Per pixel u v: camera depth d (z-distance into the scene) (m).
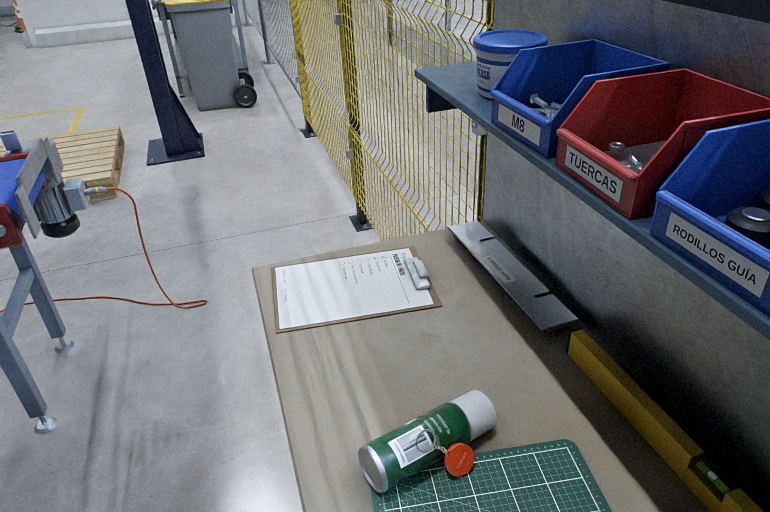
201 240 3.146
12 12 9.729
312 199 3.498
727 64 0.646
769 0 0.584
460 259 1.246
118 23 7.633
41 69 6.535
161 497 1.813
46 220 2.194
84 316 2.620
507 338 1.026
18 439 2.036
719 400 0.761
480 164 1.493
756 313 0.466
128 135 4.588
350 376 0.965
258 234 3.172
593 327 1.015
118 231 3.274
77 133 4.242
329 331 1.065
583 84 0.697
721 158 0.550
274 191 3.615
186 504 1.788
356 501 0.768
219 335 2.463
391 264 1.235
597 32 0.847
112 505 1.797
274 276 1.219
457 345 1.017
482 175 1.514
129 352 2.398
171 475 1.880
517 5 1.042
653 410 0.811
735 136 0.541
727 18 0.635
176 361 2.339
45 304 2.297
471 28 7.294
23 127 4.871
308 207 3.413
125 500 1.810
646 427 0.820
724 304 0.494
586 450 0.819
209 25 4.630
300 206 3.428
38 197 2.141
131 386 2.231
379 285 1.172
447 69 1.107
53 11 7.392
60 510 1.791
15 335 2.527
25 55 7.175
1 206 1.659
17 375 1.917
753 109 0.617
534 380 0.938
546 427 0.857
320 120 3.709
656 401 0.889
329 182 3.688
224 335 2.462
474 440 0.843
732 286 0.490
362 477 0.799
